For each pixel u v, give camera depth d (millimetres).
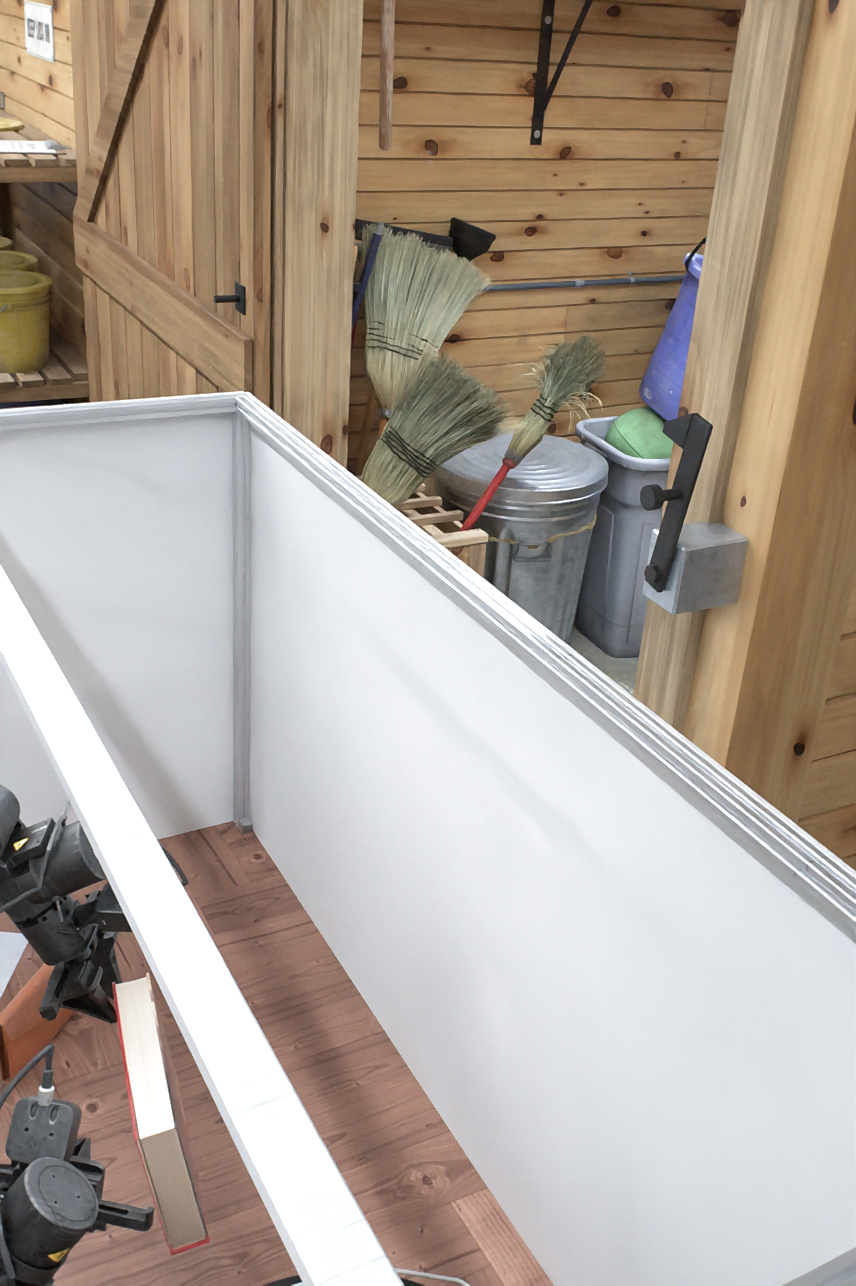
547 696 1226
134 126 2963
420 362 3271
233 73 2379
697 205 4198
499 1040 1433
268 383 2555
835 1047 952
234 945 1859
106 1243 1421
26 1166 1007
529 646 1209
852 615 1508
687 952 1095
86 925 1283
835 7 1200
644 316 4286
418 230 3774
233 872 2005
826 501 1404
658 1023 1151
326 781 1776
